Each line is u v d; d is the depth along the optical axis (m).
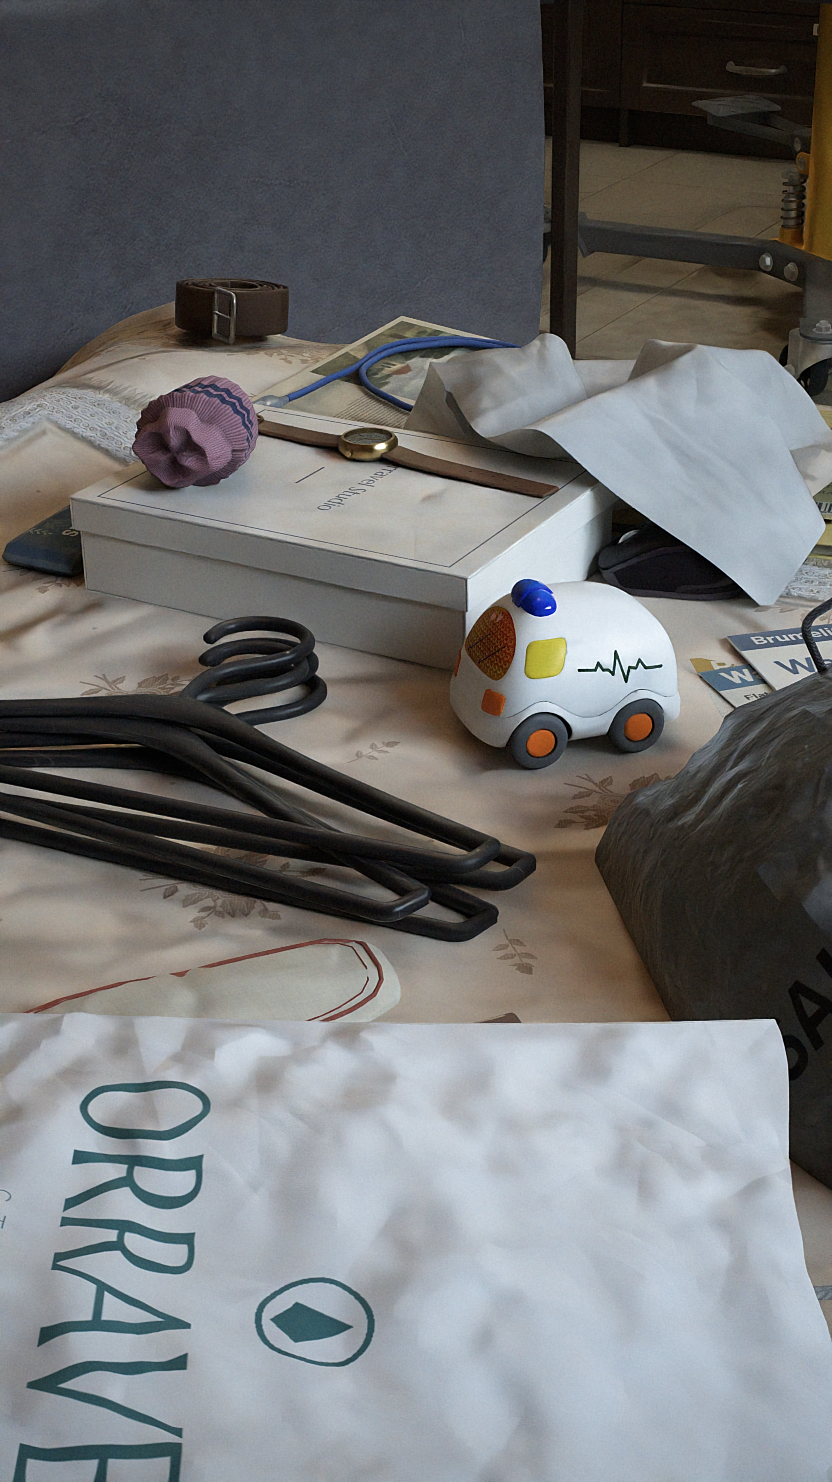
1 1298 0.518
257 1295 0.548
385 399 1.513
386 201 2.162
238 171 2.054
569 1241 0.589
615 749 1.094
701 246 3.581
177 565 1.241
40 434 1.435
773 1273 0.595
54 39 1.905
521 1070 0.665
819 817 0.832
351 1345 0.540
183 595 1.248
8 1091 0.615
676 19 4.476
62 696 1.157
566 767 1.078
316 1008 0.877
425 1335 0.543
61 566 1.294
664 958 0.884
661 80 4.552
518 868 0.961
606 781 1.064
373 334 1.634
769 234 3.992
